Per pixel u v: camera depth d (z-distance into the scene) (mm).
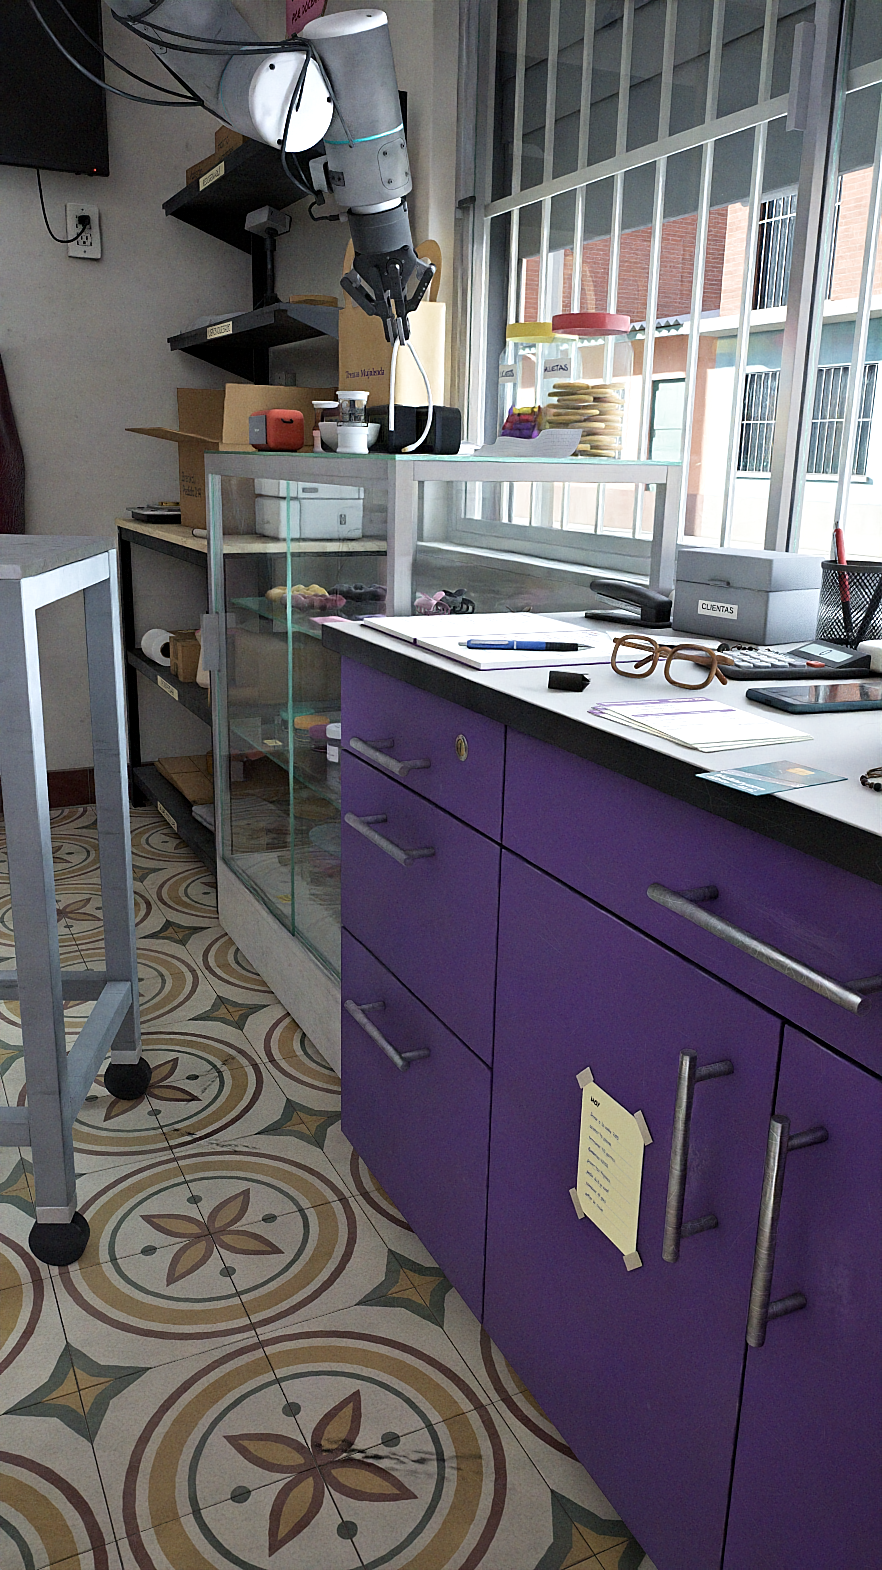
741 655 1174
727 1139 849
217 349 3132
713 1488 909
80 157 2829
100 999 1707
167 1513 1124
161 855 2940
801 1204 784
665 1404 958
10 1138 1400
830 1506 788
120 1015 1701
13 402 2986
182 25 1326
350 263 2133
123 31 2881
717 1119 858
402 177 1425
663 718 930
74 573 1428
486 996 1179
